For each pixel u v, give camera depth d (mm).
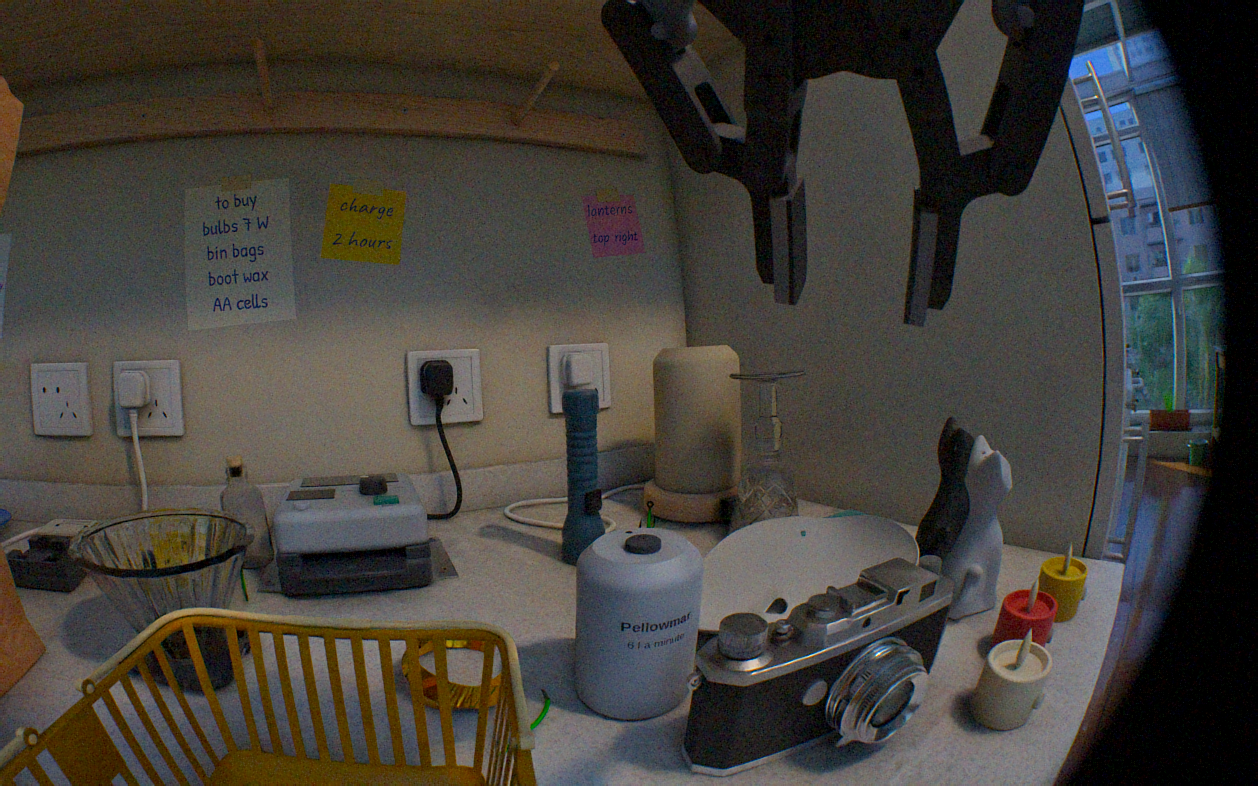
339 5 427
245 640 237
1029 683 79
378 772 144
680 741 159
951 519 233
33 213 414
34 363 410
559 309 606
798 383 473
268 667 227
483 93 593
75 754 70
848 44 83
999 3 51
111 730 138
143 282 460
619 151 632
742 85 511
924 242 94
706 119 124
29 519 382
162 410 454
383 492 386
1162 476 843
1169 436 946
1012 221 231
